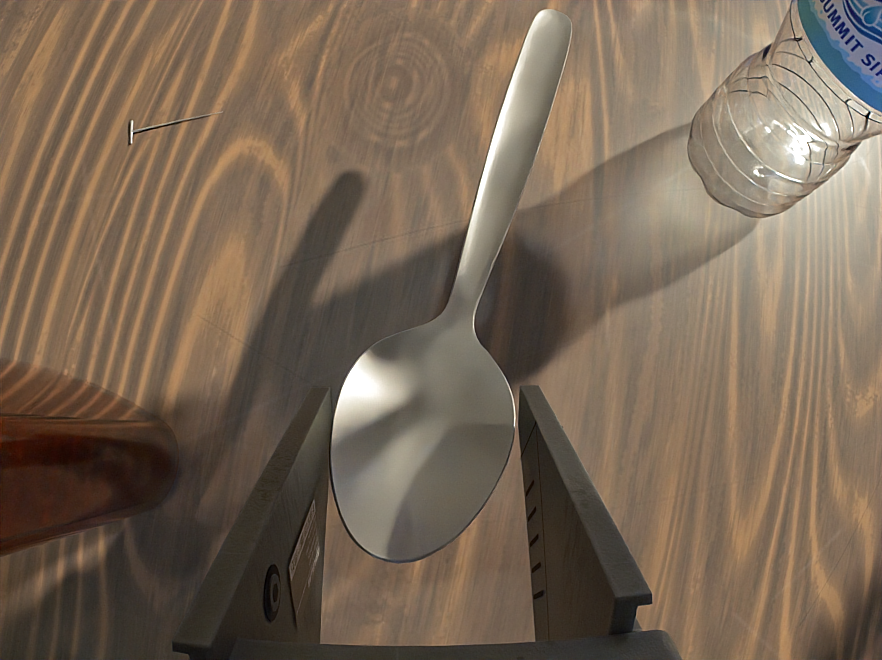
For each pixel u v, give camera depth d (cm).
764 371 22.9
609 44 25.2
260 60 23.8
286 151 23.1
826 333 23.4
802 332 23.3
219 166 22.8
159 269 21.8
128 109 23.0
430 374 14.2
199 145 22.9
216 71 23.6
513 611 20.5
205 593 5.8
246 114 23.3
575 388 22.2
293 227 22.5
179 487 20.4
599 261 23.2
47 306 21.2
